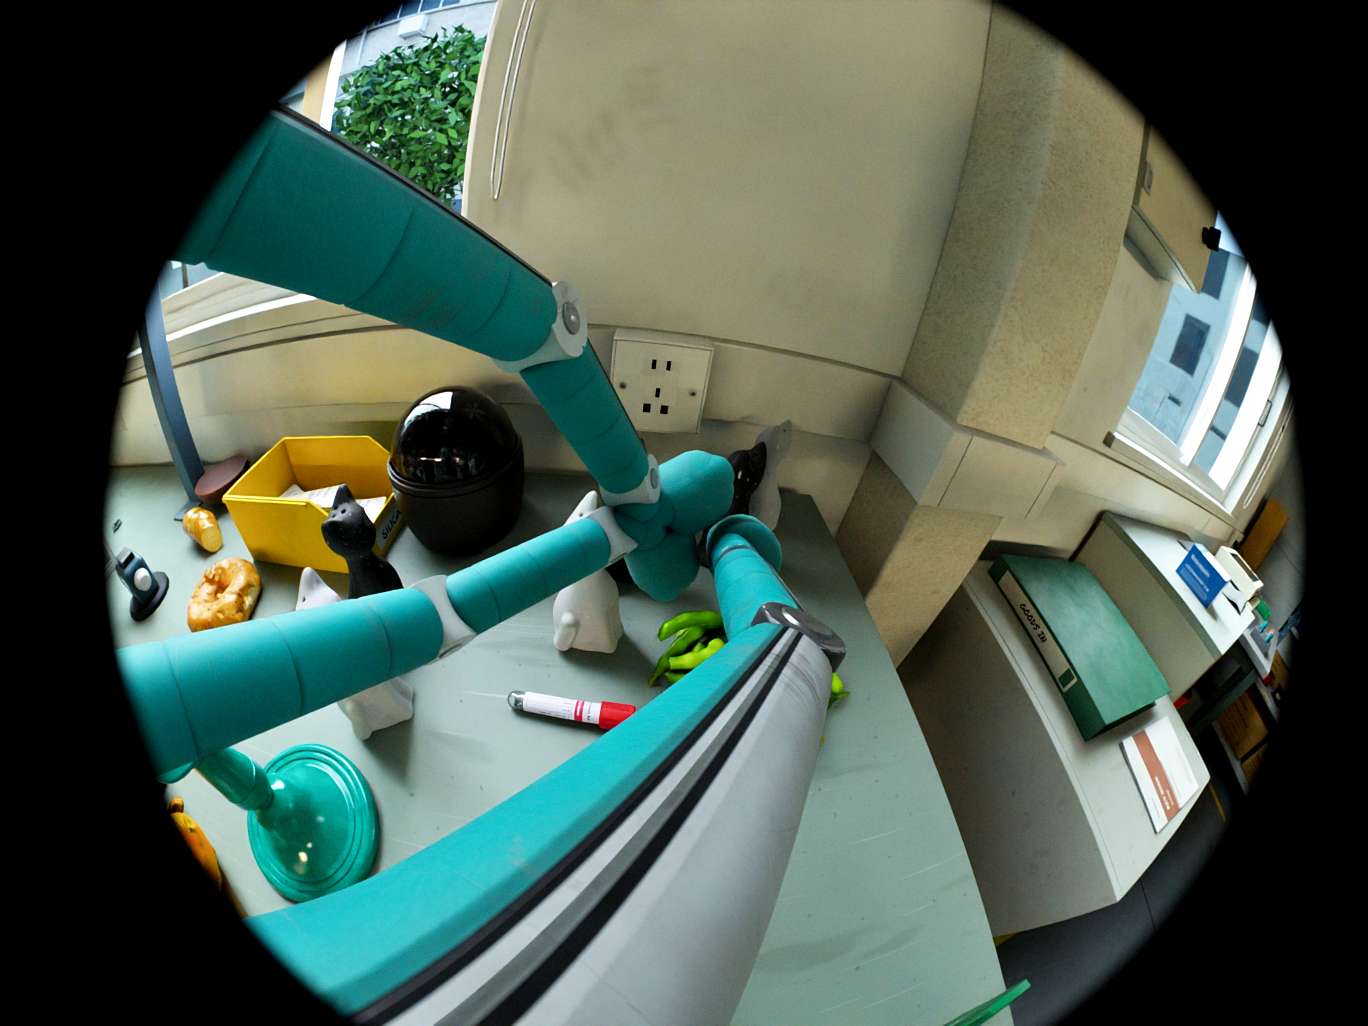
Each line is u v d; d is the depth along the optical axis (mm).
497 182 259
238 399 284
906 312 382
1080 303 259
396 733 195
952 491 357
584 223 301
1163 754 308
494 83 193
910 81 215
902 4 151
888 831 204
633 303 356
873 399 420
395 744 189
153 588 155
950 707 533
